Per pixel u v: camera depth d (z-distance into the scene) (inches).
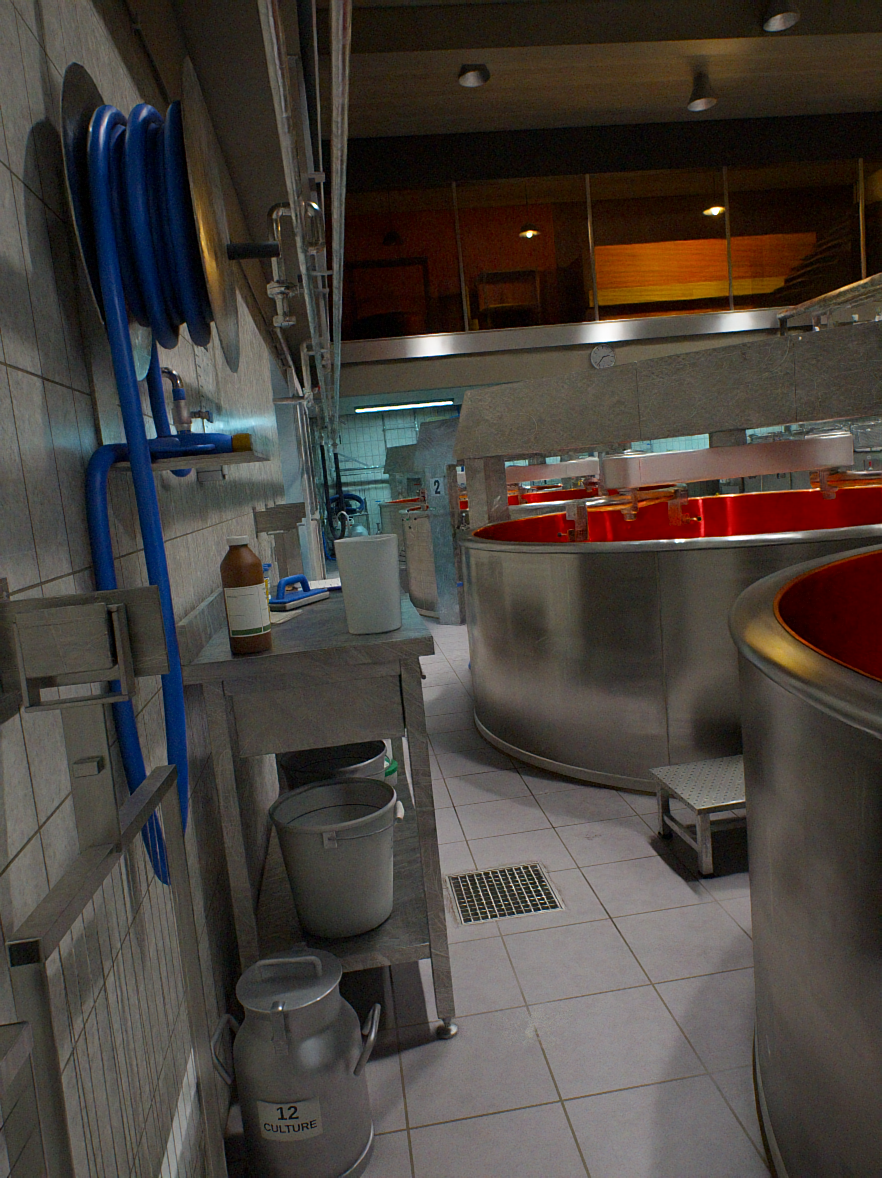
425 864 70.08
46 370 42.38
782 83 409.03
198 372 93.10
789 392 138.98
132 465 45.58
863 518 185.80
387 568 69.36
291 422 351.36
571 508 147.47
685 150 446.31
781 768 46.86
